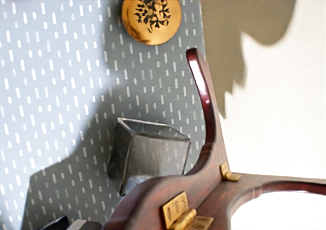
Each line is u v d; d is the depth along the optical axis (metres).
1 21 0.395
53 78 0.430
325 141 0.510
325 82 0.490
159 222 0.113
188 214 0.135
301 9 0.507
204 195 0.187
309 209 0.569
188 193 0.156
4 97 0.412
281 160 0.625
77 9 0.425
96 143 0.466
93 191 0.476
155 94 0.483
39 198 0.450
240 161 0.769
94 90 0.452
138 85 0.472
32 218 0.451
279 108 0.606
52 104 0.436
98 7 0.434
